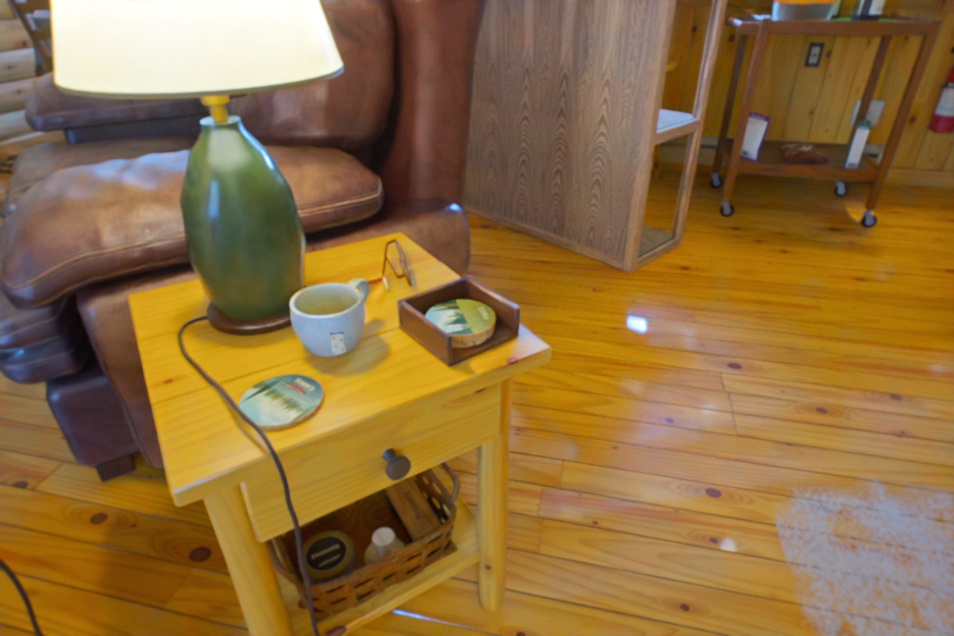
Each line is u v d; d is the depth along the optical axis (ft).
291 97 3.780
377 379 2.260
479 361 2.361
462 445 2.545
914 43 9.120
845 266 7.390
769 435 4.731
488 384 2.331
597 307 6.523
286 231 2.433
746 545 3.833
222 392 2.144
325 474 2.196
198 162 2.250
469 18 3.987
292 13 1.947
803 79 9.697
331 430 2.015
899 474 4.364
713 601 3.495
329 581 2.954
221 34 1.792
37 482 4.327
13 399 5.165
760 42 7.596
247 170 2.281
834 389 5.243
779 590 3.556
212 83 1.809
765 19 7.460
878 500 4.152
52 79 6.576
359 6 3.794
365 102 3.916
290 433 2.000
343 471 2.238
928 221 8.679
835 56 9.438
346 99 3.838
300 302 2.405
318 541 3.097
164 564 3.726
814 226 8.530
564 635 3.322
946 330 6.084
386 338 2.511
